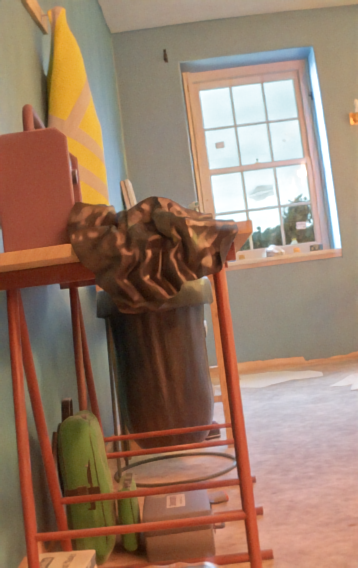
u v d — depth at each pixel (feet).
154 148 19.117
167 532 6.349
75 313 7.907
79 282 7.981
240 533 6.889
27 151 4.902
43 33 9.630
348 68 18.962
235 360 5.278
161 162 19.113
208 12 18.450
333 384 15.177
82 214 4.909
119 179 17.267
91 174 8.978
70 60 9.104
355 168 18.970
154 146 19.116
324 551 6.113
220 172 20.300
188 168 19.094
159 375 9.158
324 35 18.976
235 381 5.232
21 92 8.017
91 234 4.759
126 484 6.609
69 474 6.411
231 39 19.047
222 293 5.376
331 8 18.966
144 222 4.883
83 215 4.910
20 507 6.037
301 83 20.142
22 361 5.404
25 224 4.899
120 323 9.278
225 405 10.723
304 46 19.007
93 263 4.664
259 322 19.059
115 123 17.886
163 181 19.114
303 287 19.022
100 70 15.984
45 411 7.385
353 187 18.973
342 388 14.599
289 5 18.580
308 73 19.995
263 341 19.058
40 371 7.404
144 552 6.690
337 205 18.988
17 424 5.252
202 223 4.645
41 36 9.529
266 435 11.189
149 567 5.667
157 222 4.678
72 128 8.951
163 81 19.103
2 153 4.893
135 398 9.279
